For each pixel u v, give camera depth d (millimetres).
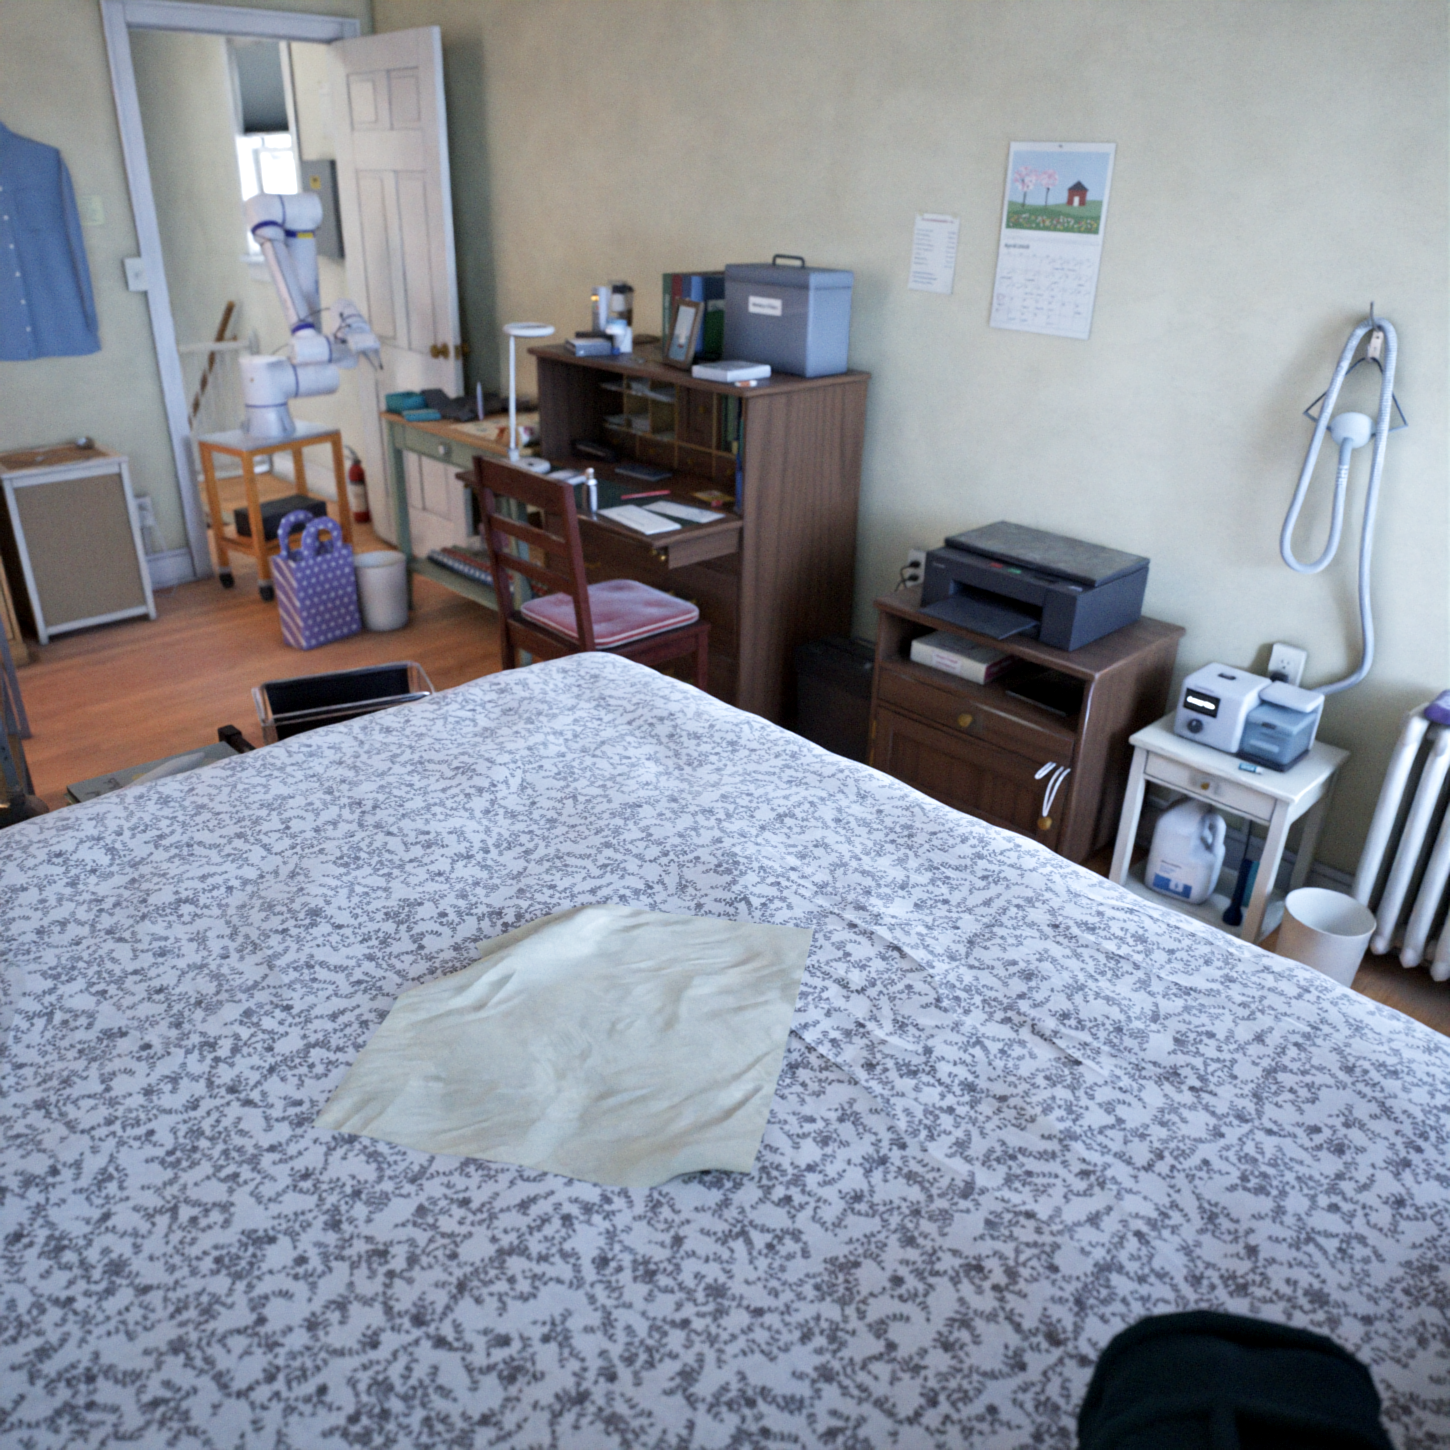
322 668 3919
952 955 1256
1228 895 2702
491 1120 1016
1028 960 1241
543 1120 1018
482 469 2928
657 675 1933
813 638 3407
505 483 2864
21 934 1237
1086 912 1325
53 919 1264
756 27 3167
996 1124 1032
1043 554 2700
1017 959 1242
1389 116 2161
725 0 3216
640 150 3627
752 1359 813
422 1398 778
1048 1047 1125
